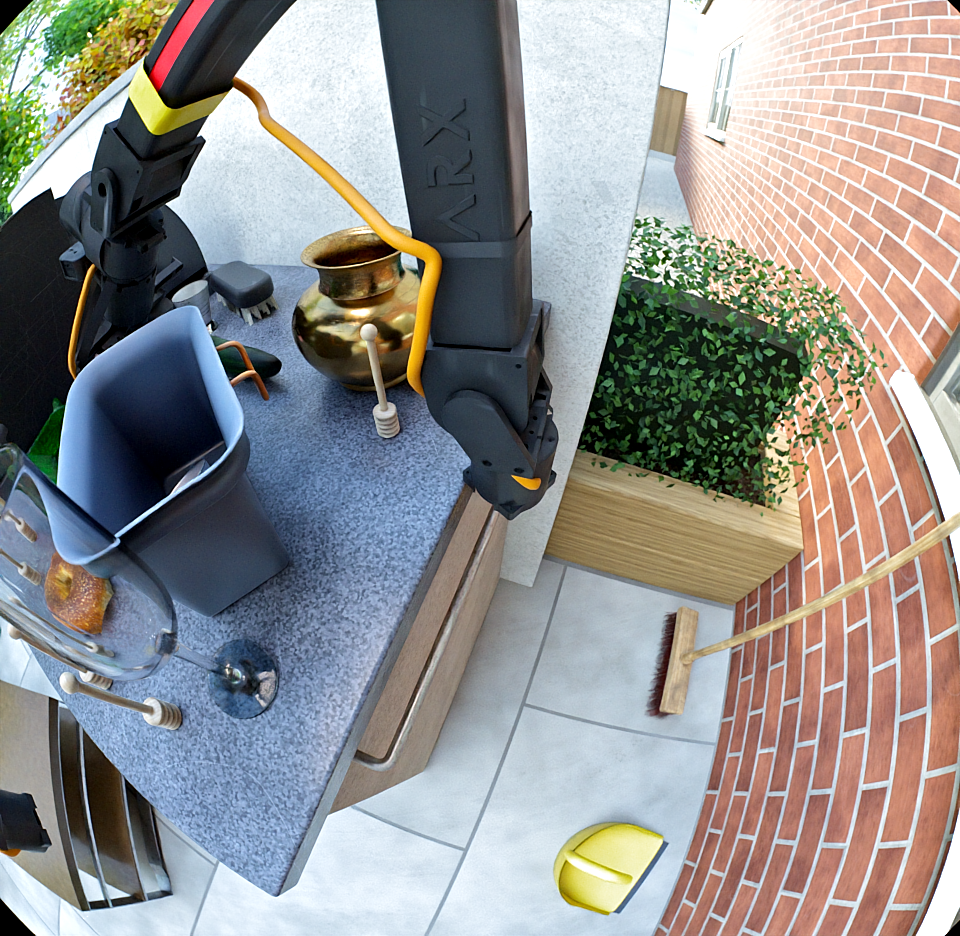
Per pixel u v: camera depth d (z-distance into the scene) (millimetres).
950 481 365
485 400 220
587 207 404
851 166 682
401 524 308
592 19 225
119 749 166
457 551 488
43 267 239
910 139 360
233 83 137
